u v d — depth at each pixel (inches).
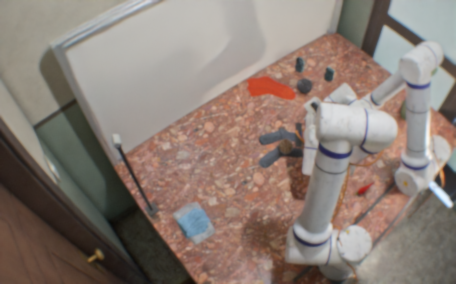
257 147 77.21
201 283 61.34
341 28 101.00
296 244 52.68
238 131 79.65
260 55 85.62
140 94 67.78
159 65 65.76
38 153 48.24
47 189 39.97
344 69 90.27
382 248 92.79
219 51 74.54
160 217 68.71
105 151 69.64
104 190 84.96
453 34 69.75
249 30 75.93
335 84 87.20
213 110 83.11
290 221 67.67
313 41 96.63
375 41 94.03
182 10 59.56
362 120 38.76
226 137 78.83
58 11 45.33
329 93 85.51
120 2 52.05
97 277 51.91
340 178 43.84
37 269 28.59
